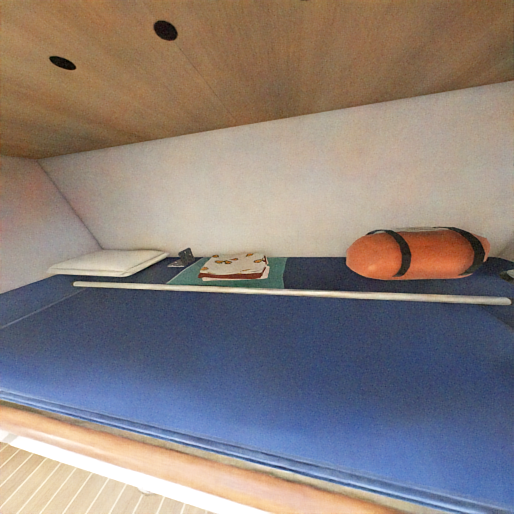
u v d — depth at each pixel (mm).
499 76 402
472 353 292
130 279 689
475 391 239
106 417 247
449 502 162
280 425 217
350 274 595
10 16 206
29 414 264
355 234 719
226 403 245
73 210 894
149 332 395
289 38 263
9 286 691
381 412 223
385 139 530
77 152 711
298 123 543
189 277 665
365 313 402
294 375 277
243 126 571
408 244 448
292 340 345
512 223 601
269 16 228
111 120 470
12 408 276
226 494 179
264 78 348
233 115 494
